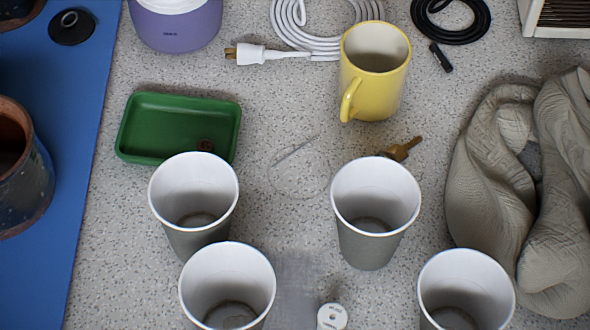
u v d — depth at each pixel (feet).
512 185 3.314
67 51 3.768
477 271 2.928
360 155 3.519
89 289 3.160
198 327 2.801
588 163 3.269
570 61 3.825
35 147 3.132
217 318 3.070
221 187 3.164
